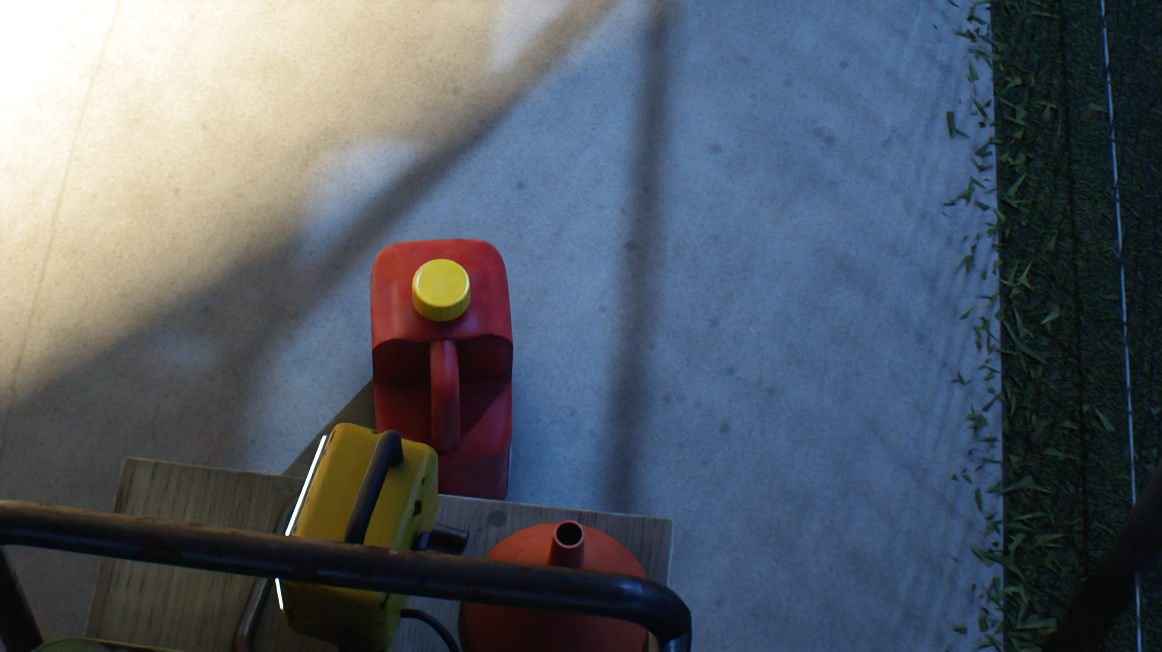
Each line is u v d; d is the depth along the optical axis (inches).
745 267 81.70
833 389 78.32
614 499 75.83
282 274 81.99
